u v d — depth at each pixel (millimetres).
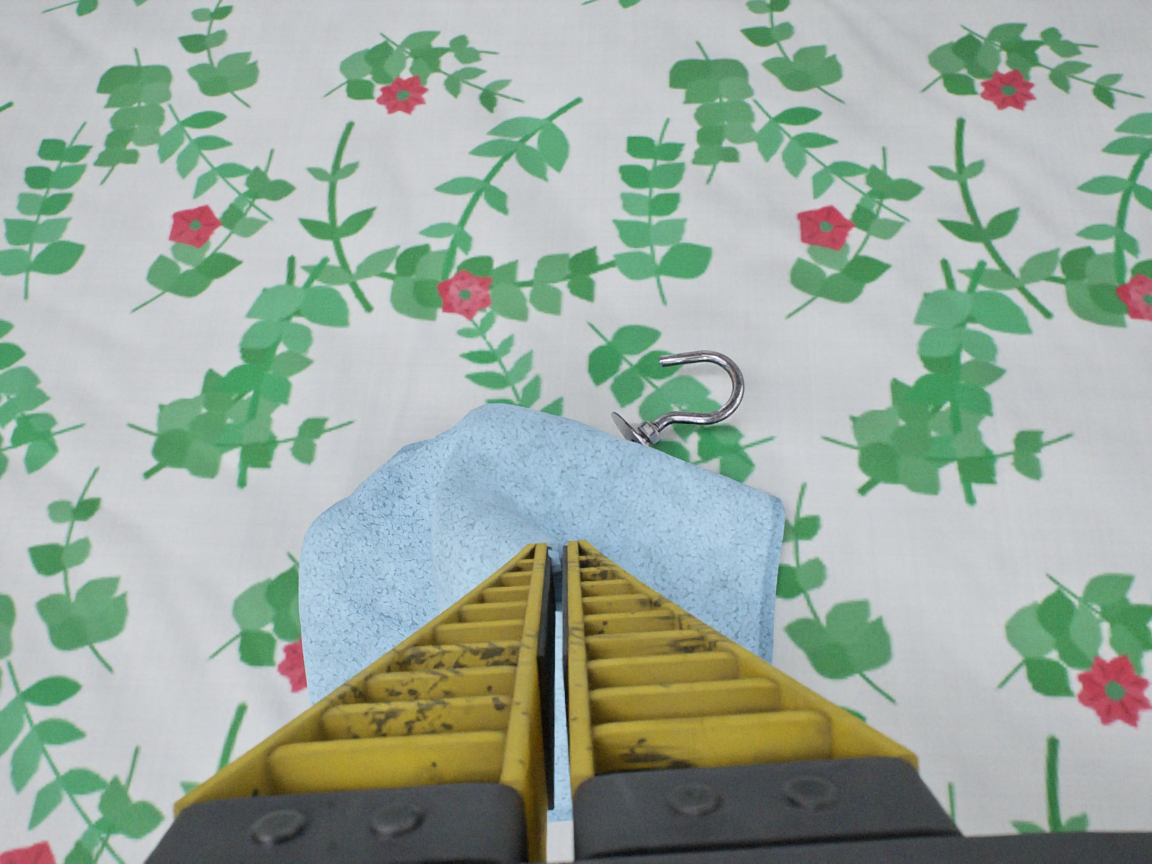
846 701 247
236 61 354
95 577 274
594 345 295
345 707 110
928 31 339
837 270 301
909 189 312
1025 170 312
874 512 268
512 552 204
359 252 315
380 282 309
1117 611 252
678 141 326
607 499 251
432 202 321
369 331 302
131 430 293
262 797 87
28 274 319
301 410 292
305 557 256
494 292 305
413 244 315
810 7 347
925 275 298
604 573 172
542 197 319
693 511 254
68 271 319
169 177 333
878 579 260
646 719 109
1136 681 245
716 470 276
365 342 301
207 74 352
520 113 335
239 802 87
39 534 280
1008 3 342
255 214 324
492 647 130
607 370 291
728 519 256
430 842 78
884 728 244
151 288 314
